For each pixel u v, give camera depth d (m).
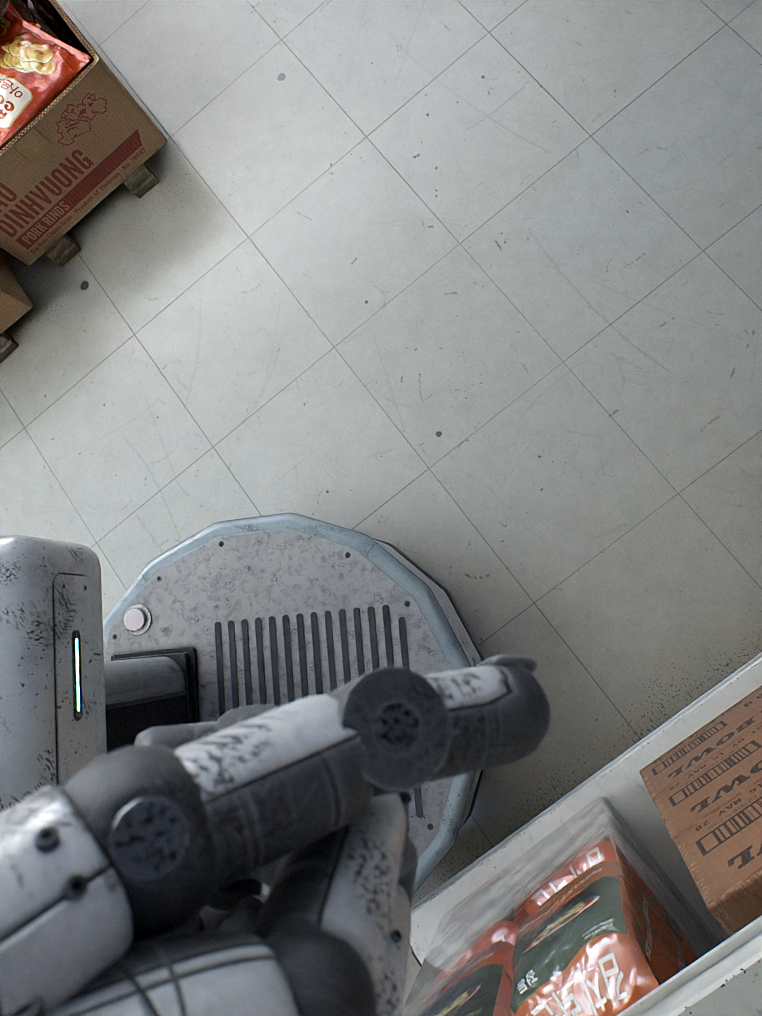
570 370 1.374
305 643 1.143
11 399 1.627
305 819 0.138
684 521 1.298
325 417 1.465
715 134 1.373
